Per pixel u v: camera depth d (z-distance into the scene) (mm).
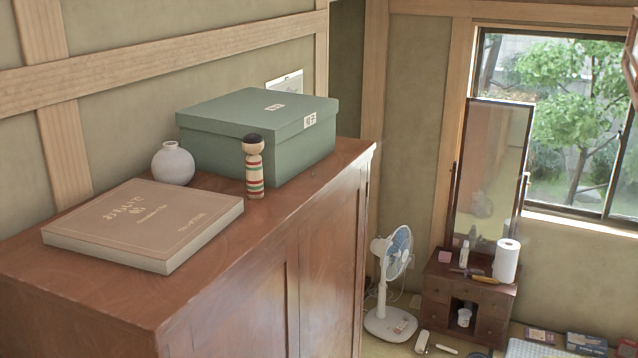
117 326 857
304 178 1382
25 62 1059
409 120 3209
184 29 1484
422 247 3492
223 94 1712
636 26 1107
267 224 1144
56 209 1194
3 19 1007
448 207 3221
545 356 3004
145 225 1063
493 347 3123
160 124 1466
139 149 1409
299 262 1314
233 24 1692
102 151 1293
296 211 1213
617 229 2951
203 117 1346
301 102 1483
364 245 1788
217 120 1326
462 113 3042
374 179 3430
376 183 3435
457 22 2868
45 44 1086
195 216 1101
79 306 886
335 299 1636
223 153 1362
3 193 1073
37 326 1000
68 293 905
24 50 1048
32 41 1058
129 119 1356
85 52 1194
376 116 3263
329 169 1442
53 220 1154
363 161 1601
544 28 2694
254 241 1076
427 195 3338
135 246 986
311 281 1427
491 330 3083
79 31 1169
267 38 1861
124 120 1341
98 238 1012
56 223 1068
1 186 1066
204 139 1378
